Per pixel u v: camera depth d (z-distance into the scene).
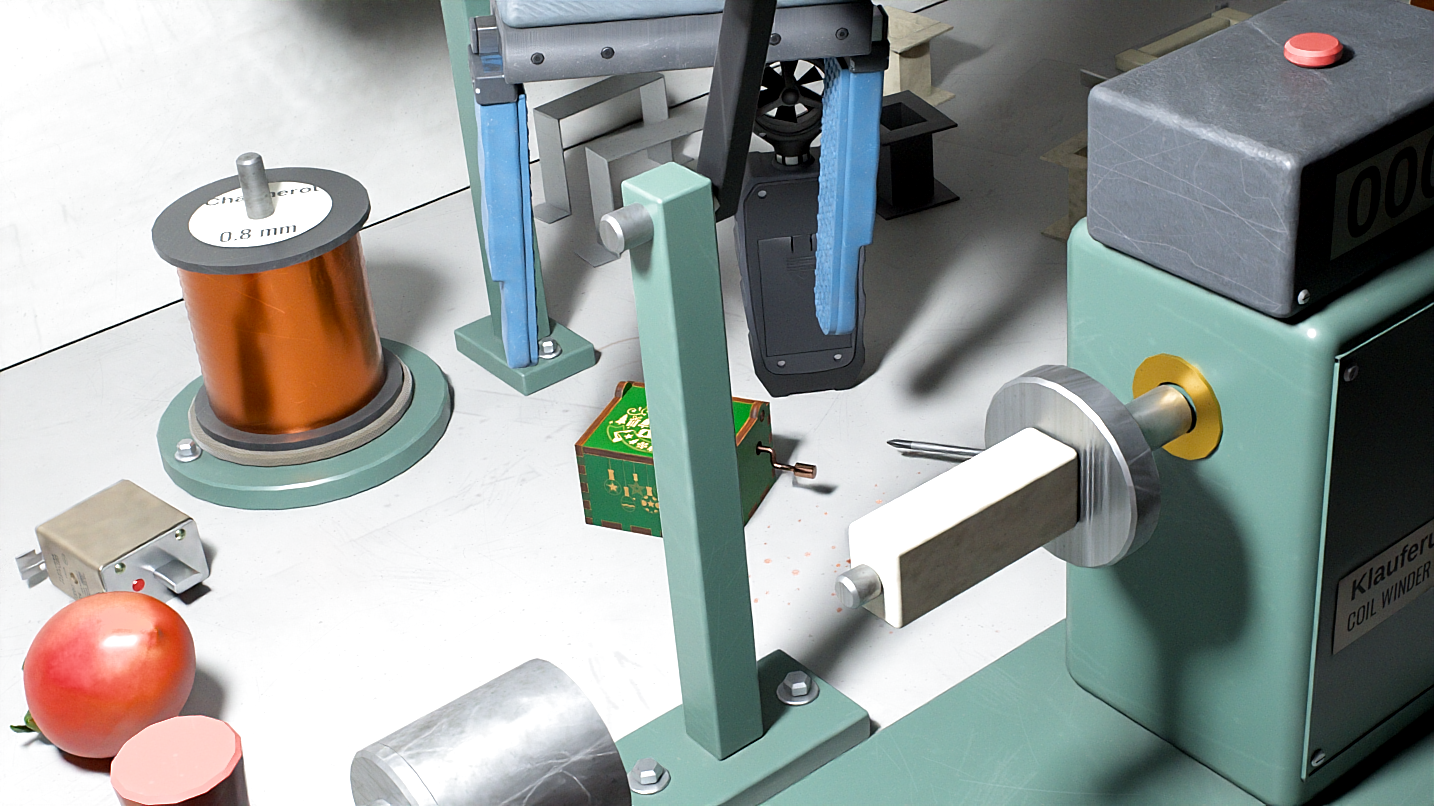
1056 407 0.589
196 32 1.015
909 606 0.566
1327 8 0.633
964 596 0.801
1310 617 0.624
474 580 0.837
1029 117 1.164
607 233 0.611
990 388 0.927
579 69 0.722
